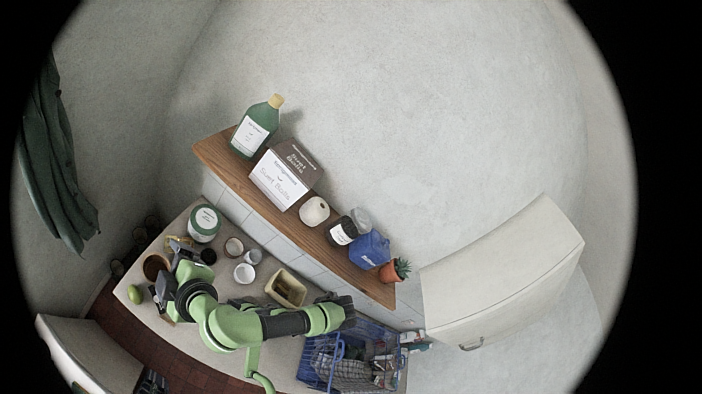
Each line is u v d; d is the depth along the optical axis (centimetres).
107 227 48.7
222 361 42.7
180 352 74.2
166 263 44.8
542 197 37.1
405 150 47.9
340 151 52.6
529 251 34.3
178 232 58.6
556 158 28.6
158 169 75.9
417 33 28.8
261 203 42.7
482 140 39.2
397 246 69.0
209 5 26.4
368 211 62.5
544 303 30.9
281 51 38.5
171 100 51.1
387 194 57.2
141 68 25.7
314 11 30.4
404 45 31.8
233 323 15.6
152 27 17.4
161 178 79.4
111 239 55.5
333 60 38.2
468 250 59.0
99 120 21.5
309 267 87.5
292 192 42.2
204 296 18.1
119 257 70.8
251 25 33.9
